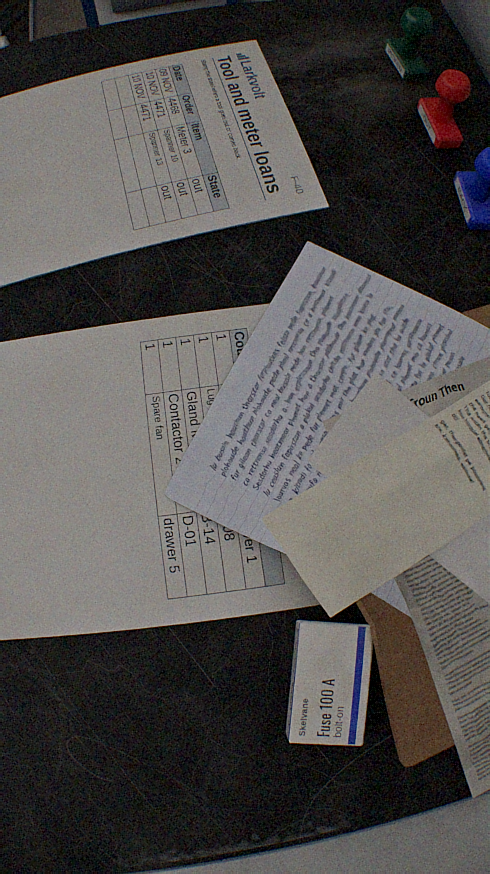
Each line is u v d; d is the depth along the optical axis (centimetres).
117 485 41.6
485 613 39.1
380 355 43.6
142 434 42.5
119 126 49.4
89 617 39.4
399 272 46.0
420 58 50.3
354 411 42.1
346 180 48.1
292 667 38.5
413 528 40.2
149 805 36.4
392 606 37.8
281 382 42.9
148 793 36.6
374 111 50.2
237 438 42.2
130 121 49.5
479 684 37.8
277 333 44.1
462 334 44.2
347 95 50.7
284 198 47.3
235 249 46.3
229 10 53.8
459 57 52.5
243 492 41.1
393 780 36.8
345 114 50.0
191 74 51.0
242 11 53.8
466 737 36.8
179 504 41.3
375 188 47.9
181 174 47.9
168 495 41.4
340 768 37.1
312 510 40.1
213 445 42.2
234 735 37.7
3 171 48.3
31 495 41.4
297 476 41.1
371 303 44.9
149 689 38.4
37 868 35.0
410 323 44.4
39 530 40.8
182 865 35.3
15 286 45.6
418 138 49.5
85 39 52.8
